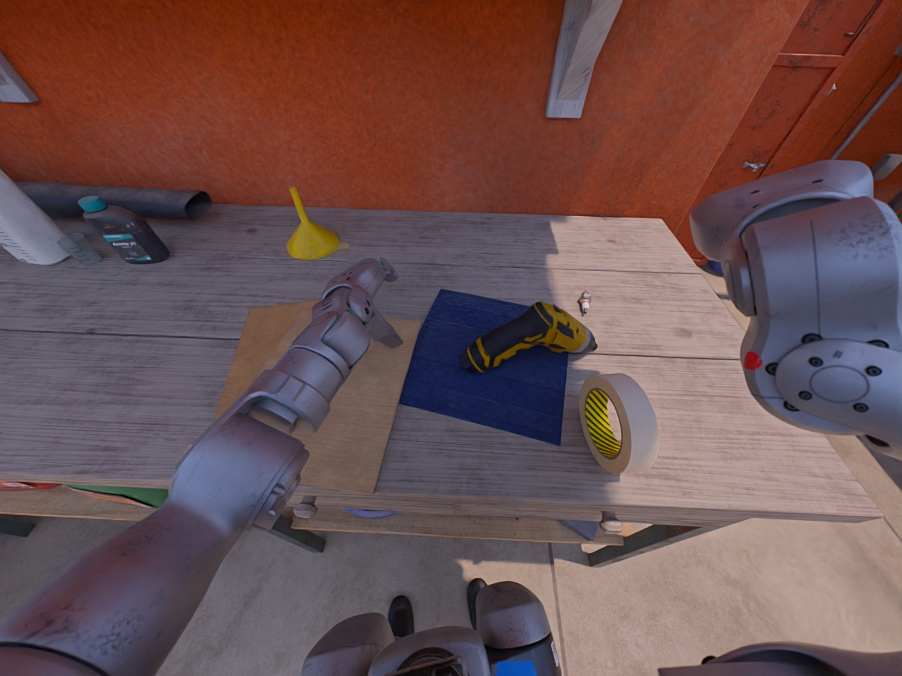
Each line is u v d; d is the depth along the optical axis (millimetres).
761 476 391
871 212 125
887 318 126
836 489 382
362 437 409
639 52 582
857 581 1004
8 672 112
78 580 140
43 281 616
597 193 775
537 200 794
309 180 781
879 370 125
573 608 952
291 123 691
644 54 583
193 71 630
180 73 633
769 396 153
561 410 442
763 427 434
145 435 415
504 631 401
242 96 658
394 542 1057
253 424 232
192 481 197
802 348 140
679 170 729
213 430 214
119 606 138
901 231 119
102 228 591
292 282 624
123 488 721
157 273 637
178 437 414
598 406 413
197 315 561
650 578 1002
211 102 668
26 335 525
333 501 501
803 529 1098
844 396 132
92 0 561
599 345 527
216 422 221
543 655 385
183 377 475
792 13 537
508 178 758
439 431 424
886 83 1485
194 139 723
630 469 337
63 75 644
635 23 554
